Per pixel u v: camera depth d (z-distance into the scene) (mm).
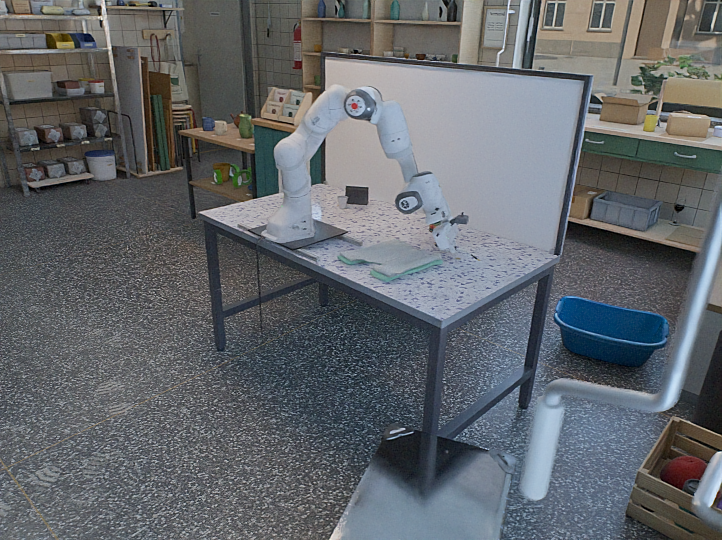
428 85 2424
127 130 5826
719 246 326
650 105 4399
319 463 2164
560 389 423
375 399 2534
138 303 3312
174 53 6234
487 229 2418
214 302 2744
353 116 1967
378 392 2582
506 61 4899
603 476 2137
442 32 5218
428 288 1910
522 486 473
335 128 2898
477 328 3139
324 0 6047
